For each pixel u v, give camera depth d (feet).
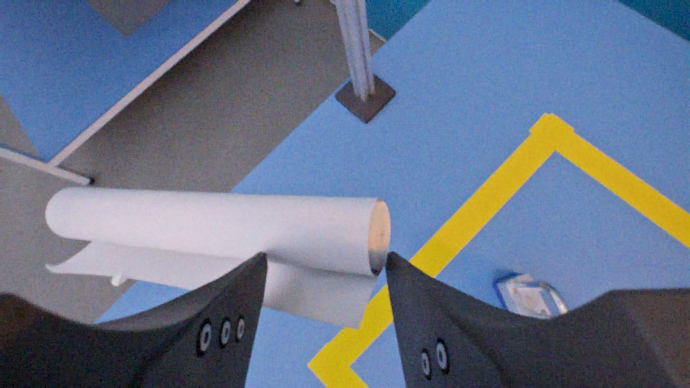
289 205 0.469
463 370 0.232
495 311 0.255
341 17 1.080
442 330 0.269
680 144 1.335
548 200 1.341
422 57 1.582
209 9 4.380
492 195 1.372
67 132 4.136
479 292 1.283
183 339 0.219
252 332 0.403
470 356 0.221
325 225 0.435
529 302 1.115
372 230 0.425
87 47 4.471
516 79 1.495
